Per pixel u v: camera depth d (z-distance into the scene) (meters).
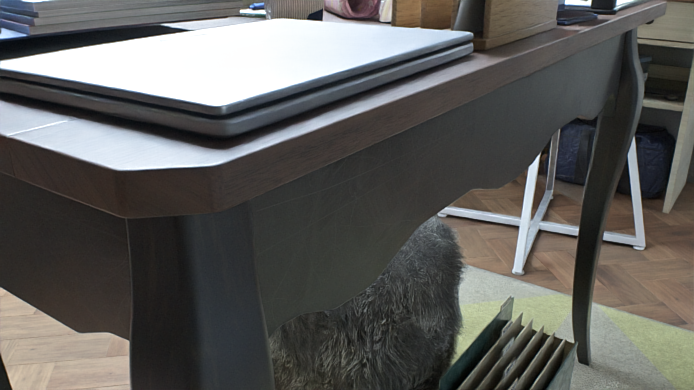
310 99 0.360
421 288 1.083
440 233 1.189
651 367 1.449
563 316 1.652
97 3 0.541
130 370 0.371
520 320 1.289
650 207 2.346
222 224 0.351
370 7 0.830
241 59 0.423
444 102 0.456
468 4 0.574
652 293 1.770
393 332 1.069
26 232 0.461
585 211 1.252
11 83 0.400
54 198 0.419
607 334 1.574
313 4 0.738
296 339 1.067
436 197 0.602
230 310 0.360
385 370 1.099
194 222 0.334
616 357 1.487
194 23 0.782
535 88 0.766
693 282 1.824
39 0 0.514
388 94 0.412
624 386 1.388
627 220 2.237
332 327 1.056
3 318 1.661
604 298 1.747
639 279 1.844
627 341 1.546
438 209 0.613
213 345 0.348
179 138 0.319
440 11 0.624
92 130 0.333
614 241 2.047
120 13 0.557
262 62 0.413
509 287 1.791
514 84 0.704
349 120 0.360
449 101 0.463
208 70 0.386
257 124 0.325
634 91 1.130
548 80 0.800
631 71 1.118
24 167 0.324
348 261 0.493
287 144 0.319
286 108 0.343
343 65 0.402
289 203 0.413
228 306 0.359
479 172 0.679
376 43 0.490
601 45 0.977
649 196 2.407
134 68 0.393
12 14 0.542
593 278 1.310
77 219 0.410
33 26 0.513
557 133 2.263
